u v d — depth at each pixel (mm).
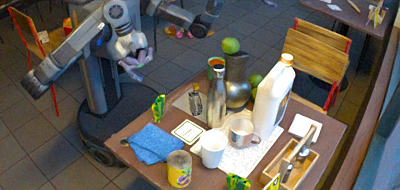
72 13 1434
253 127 1078
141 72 2674
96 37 1276
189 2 3875
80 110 1899
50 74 999
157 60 2825
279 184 924
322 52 1582
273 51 3047
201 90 1344
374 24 1965
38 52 2034
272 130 1117
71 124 2148
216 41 3135
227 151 1082
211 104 1094
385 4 4606
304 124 1184
